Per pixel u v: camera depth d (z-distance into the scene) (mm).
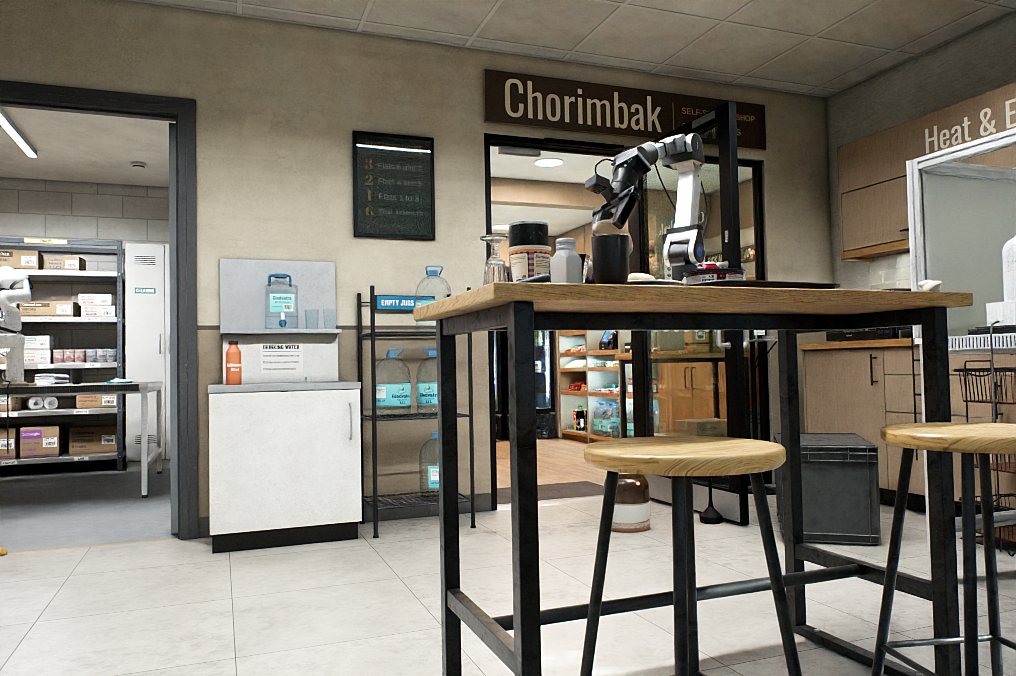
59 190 6599
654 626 2298
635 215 4533
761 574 2835
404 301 4046
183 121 3700
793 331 2219
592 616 1300
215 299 3732
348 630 2319
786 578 1907
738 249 3708
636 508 3580
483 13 3858
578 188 5957
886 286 4719
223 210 3761
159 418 6063
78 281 6624
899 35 4224
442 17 3893
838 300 1632
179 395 3684
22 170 6247
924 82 4471
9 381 4641
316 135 3940
